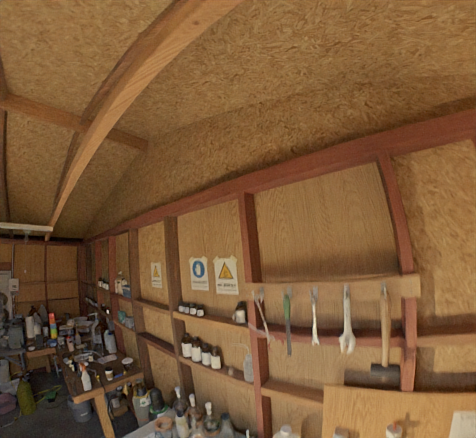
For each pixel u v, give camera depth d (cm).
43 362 204.6
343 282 58.0
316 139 78.9
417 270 51.4
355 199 67.6
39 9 34.4
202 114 121.4
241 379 80.1
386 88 59.8
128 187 193.4
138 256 162.6
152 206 155.4
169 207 124.2
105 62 69.1
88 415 130.8
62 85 82.4
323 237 74.1
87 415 129.8
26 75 67.3
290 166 76.3
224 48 62.9
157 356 137.2
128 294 156.5
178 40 25.5
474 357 33.6
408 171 55.7
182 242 126.3
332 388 53.3
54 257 266.5
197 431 74.9
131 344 167.9
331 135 74.7
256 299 77.2
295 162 75.1
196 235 118.6
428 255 49.6
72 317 266.5
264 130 96.1
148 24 50.4
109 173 199.6
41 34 45.1
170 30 24.5
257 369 74.3
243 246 86.4
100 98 88.6
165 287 134.4
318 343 55.7
